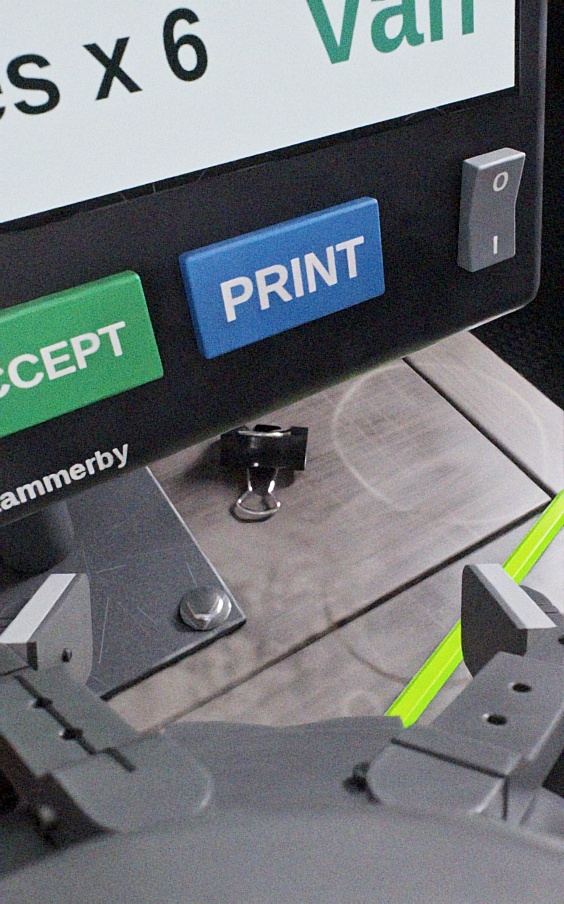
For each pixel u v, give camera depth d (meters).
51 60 0.136
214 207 0.165
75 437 0.168
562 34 3.358
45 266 0.151
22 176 0.141
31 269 0.150
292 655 0.316
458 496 0.376
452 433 0.405
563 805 0.083
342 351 0.198
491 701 0.093
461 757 0.077
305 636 0.322
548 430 0.409
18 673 0.112
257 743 0.095
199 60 0.150
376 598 0.336
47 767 0.080
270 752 0.093
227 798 0.085
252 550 0.350
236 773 0.089
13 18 0.131
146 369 0.167
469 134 0.193
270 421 0.406
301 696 0.304
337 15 0.161
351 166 0.179
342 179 0.179
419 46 0.174
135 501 0.359
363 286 0.189
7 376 0.151
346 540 0.356
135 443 0.177
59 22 0.135
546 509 0.363
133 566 0.335
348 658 0.315
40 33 0.134
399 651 0.318
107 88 0.143
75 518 0.351
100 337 0.158
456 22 0.177
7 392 0.152
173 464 0.384
